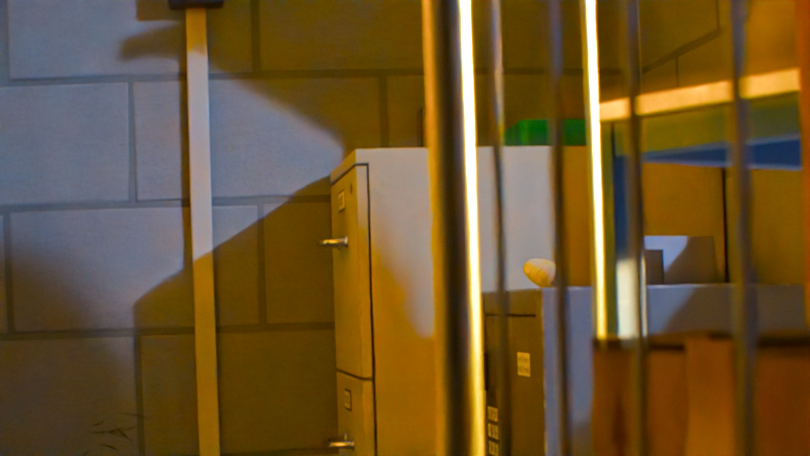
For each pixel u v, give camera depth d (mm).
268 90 2802
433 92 823
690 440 674
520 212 2421
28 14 2746
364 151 2389
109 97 2772
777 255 2241
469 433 832
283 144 2812
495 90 740
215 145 2799
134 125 2782
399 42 2822
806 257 815
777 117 1099
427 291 2413
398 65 2825
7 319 2781
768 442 600
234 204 2811
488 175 2411
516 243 2423
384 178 2395
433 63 821
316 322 2841
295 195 2821
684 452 684
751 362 475
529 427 2095
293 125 2811
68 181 2775
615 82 2869
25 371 2790
